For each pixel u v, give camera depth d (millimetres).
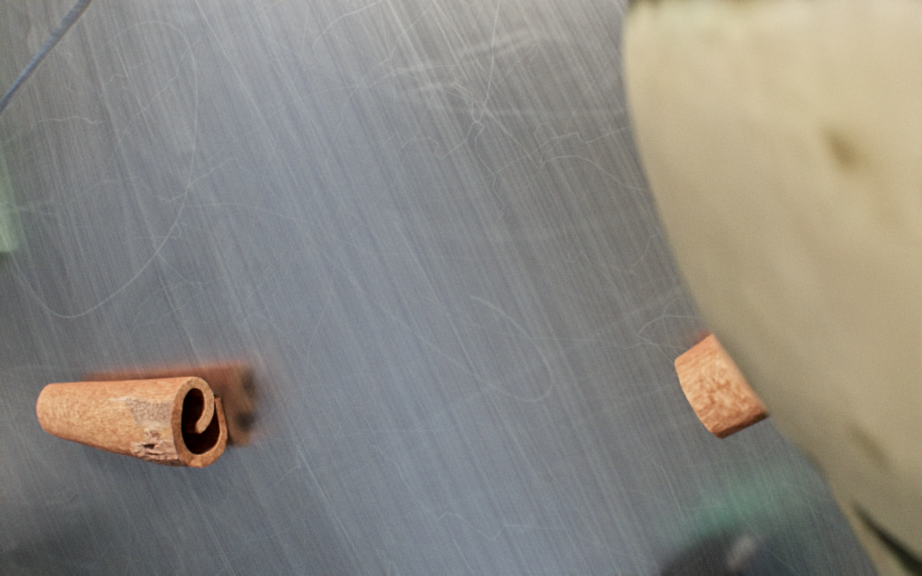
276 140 193
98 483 250
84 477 254
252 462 213
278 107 191
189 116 205
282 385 204
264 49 190
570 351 168
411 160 177
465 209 173
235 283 205
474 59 167
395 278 183
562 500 174
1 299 263
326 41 182
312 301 195
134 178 218
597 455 168
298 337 199
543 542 177
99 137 223
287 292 198
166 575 242
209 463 208
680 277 155
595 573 173
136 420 202
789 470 151
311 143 188
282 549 214
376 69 177
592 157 159
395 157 179
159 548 240
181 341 218
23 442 271
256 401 209
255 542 219
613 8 152
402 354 186
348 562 204
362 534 200
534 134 164
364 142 182
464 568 188
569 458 171
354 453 197
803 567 152
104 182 225
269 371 205
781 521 153
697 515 160
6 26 244
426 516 190
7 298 261
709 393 138
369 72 178
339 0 179
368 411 193
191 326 216
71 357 245
